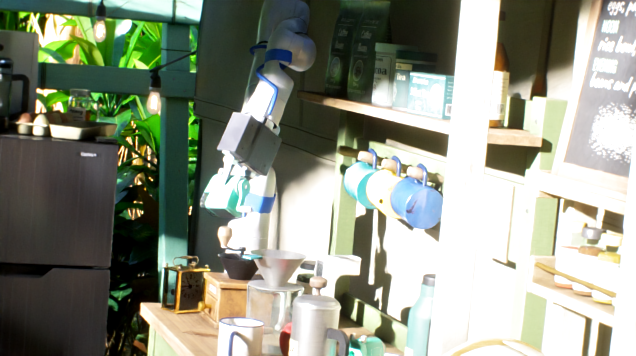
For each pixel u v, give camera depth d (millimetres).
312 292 3334
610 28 2211
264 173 3156
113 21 6450
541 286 2277
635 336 1742
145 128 6089
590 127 2210
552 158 2496
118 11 5405
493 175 2736
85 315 4186
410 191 2883
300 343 2710
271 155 3166
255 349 2812
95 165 4144
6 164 4066
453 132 2267
